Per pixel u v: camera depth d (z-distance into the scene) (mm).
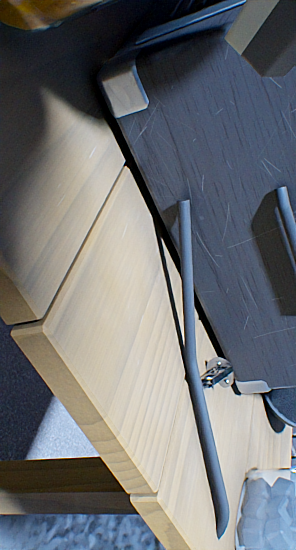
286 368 451
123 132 349
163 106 331
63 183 292
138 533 1003
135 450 314
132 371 326
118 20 394
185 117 333
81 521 1068
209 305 425
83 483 599
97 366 292
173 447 359
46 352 267
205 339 447
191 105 327
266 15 62
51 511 640
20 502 643
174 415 369
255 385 471
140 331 344
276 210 359
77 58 329
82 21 343
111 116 358
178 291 412
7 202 247
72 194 298
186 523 358
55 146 291
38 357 271
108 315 311
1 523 1143
